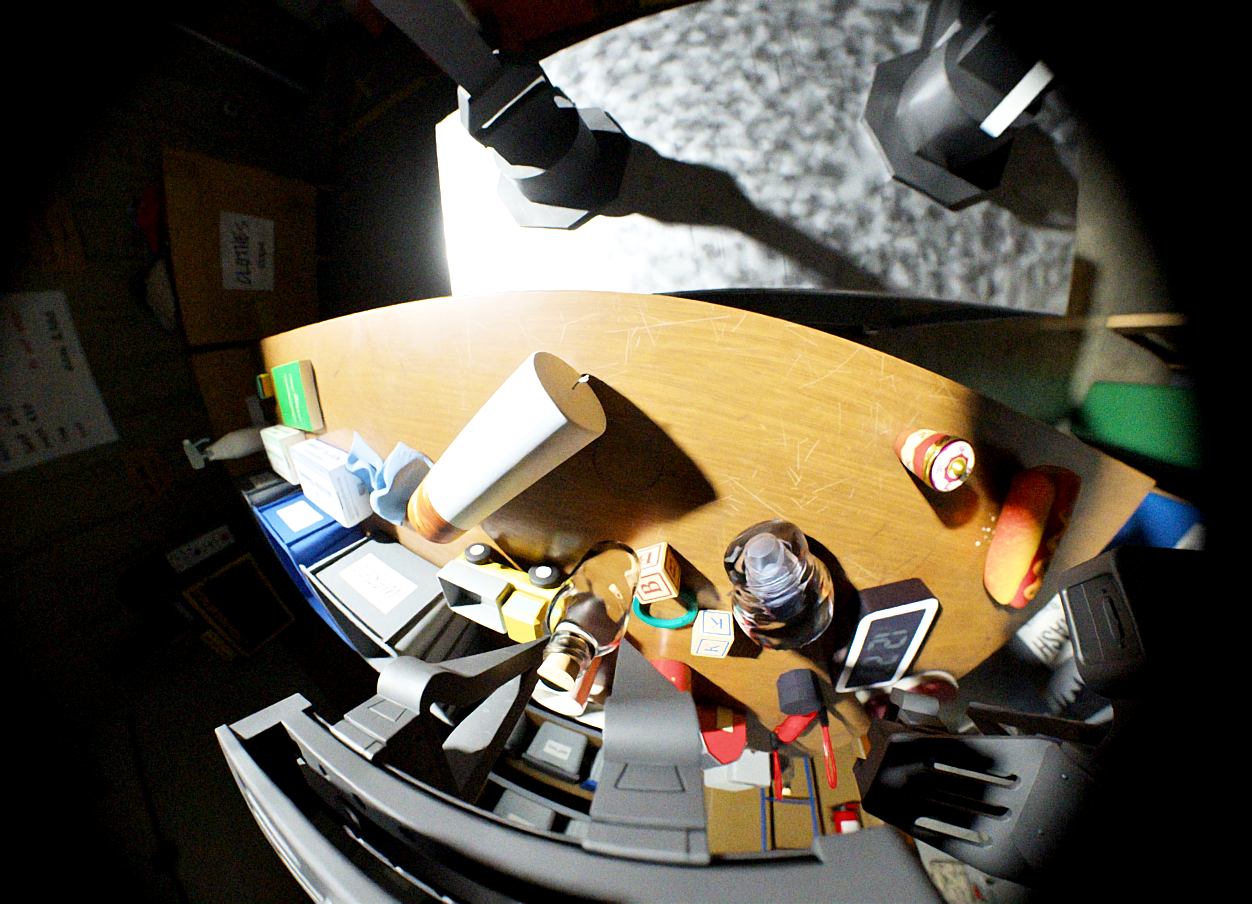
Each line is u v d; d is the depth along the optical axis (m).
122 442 0.623
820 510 0.192
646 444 0.230
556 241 0.328
